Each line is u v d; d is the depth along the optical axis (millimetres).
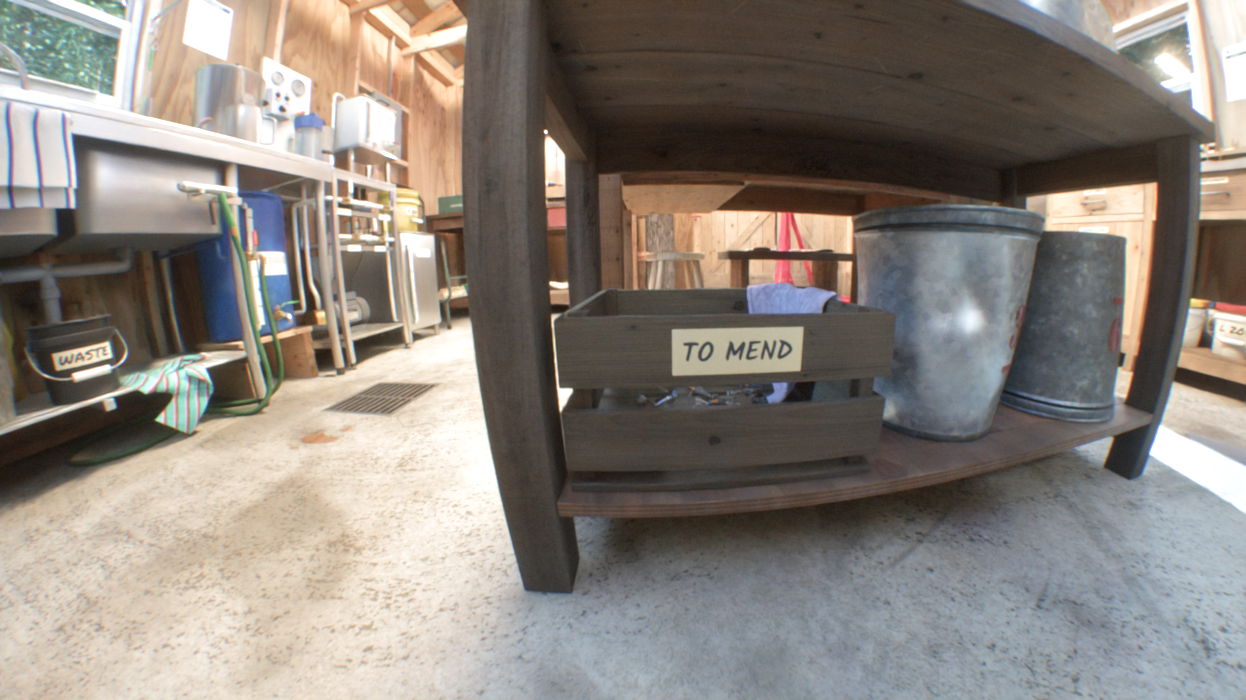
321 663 226
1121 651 160
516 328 305
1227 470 284
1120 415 379
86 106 255
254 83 839
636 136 682
